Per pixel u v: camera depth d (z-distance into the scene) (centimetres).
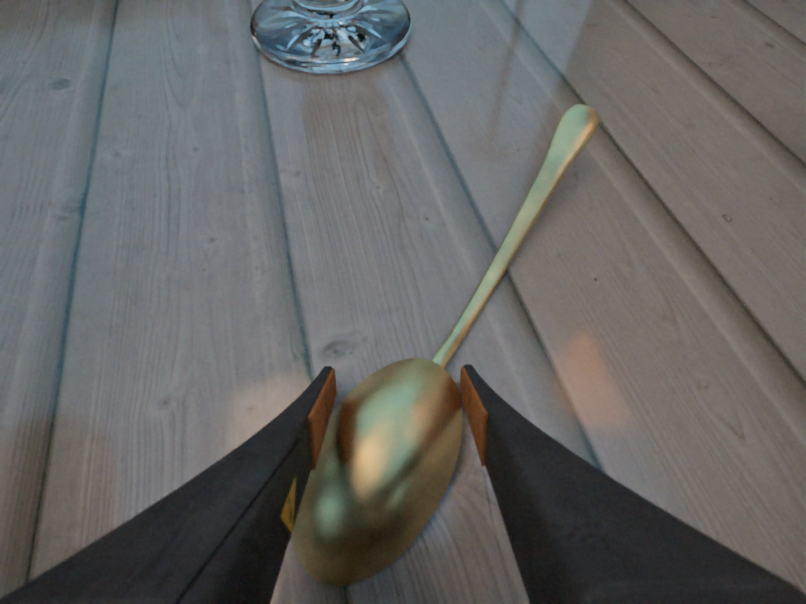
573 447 14.8
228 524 6.7
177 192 20.8
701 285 18.5
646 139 23.6
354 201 20.7
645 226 20.2
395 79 26.1
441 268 18.7
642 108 25.0
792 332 17.3
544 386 15.9
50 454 14.4
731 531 13.5
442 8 30.8
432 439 13.0
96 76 25.7
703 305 18.0
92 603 5.2
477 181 21.6
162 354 16.3
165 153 22.2
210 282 18.1
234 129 23.4
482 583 12.7
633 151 23.0
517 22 30.0
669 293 18.2
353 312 17.5
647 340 17.0
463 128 23.8
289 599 12.4
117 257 18.7
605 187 21.5
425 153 22.6
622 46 28.6
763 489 14.2
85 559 5.9
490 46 28.3
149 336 16.7
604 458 14.6
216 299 17.7
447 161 22.3
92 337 16.7
